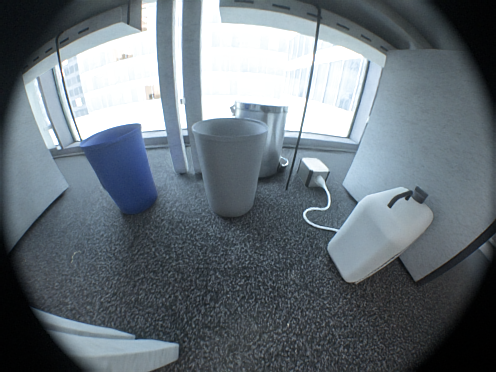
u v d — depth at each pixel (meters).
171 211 0.441
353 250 0.245
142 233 0.355
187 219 0.423
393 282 0.249
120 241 0.316
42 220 0.264
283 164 0.665
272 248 0.365
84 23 0.145
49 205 0.330
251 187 0.404
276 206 0.500
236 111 0.517
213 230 0.400
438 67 0.143
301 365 0.140
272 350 0.168
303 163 0.625
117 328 0.147
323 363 0.137
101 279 0.216
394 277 0.260
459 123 0.134
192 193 0.524
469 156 0.121
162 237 0.357
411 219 0.170
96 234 0.310
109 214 0.383
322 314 0.221
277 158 0.608
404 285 0.233
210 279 0.284
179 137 0.515
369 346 0.142
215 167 0.330
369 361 0.116
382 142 0.378
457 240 0.136
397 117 0.307
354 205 0.519
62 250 0.225
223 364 0.143
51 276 0.154
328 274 0.299
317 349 0.162
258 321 0.216
